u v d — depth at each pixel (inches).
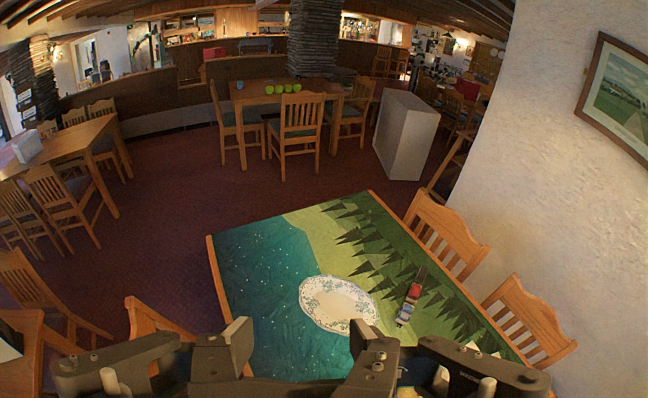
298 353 18.96
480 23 146.11
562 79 22.44
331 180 90.55
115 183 74.08
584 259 23.09
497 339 20.16
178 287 48.82
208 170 87.50
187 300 46.81
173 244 58.39
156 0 102.38
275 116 133.52
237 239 28.65
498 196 38.97
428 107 83.81
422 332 21.42
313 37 96.68
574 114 22.30
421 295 25.05
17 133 109.33
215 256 26.16
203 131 114.22
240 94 75.68
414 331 21.52
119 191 70.94
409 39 251.23
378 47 221.15
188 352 2.67
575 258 24.72
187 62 175.66
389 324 22.11
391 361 2.26
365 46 239.59
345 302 23.55
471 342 20.19
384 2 173.07
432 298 24.77
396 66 271.40
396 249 30.29
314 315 21.56
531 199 32.42
